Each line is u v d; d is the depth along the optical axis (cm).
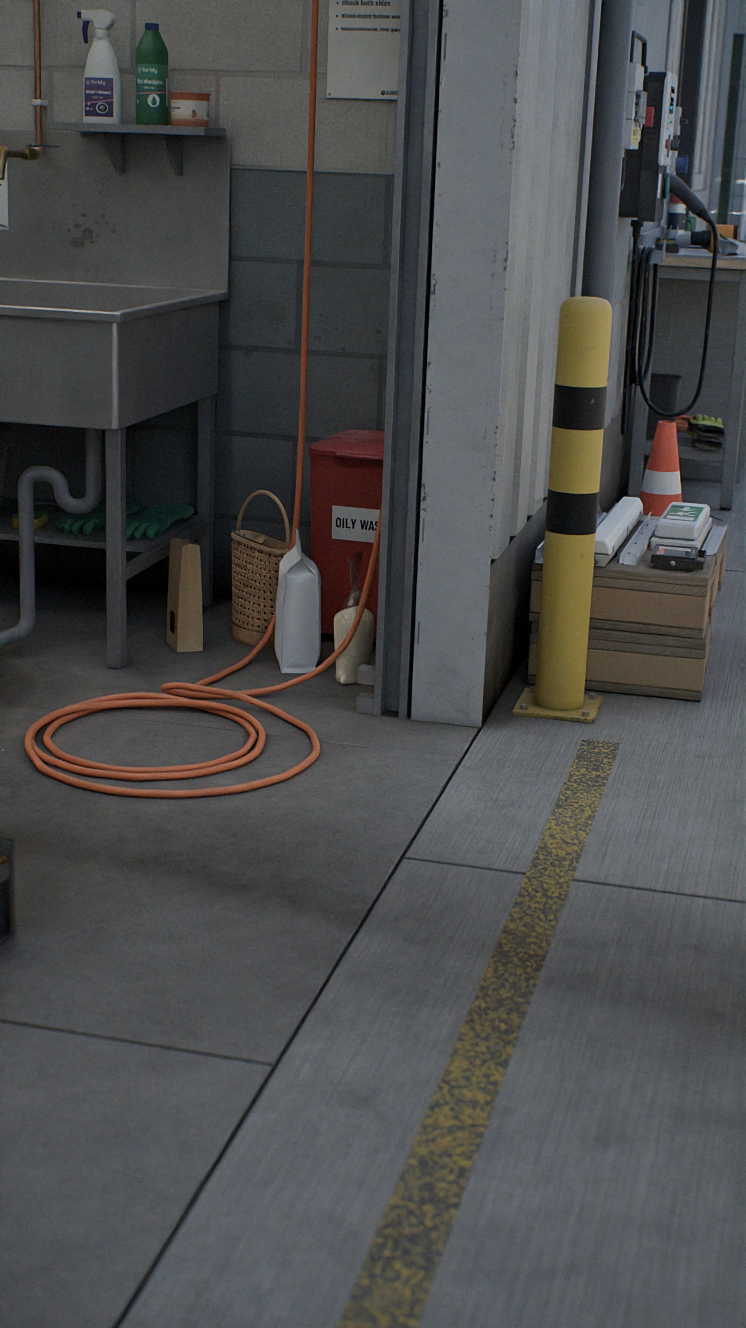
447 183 343.8
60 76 444.4
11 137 450.0
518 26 332.8
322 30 425.4
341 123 430.2
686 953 269.1
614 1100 226.1
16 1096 221.8
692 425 622.2
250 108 434.7
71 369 384.8
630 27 427.5
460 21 335.2
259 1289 186.0
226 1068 230.4
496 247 344.7
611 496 600.9
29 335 385.1
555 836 313.5
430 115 341.3
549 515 373.1
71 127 428.9
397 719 375.3
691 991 256.8
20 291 456.2
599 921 279.3
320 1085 227.1
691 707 391.3
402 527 369.3
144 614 451.6
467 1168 209.6
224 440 459.2
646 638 394.0
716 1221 201.0
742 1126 221.1
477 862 300.8
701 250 625.5
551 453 370.6
